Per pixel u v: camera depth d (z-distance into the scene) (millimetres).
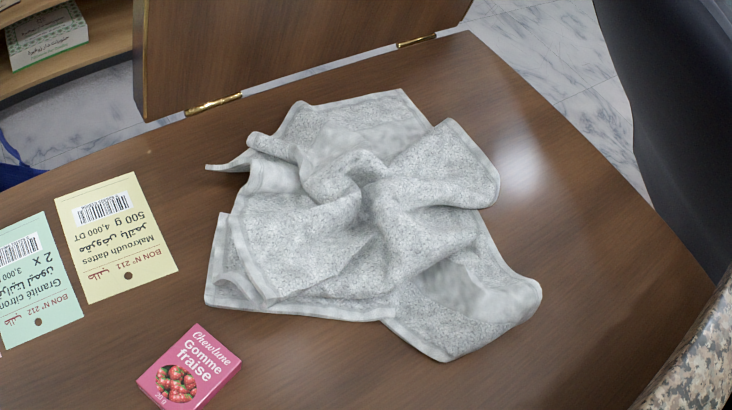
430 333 420
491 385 411
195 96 509
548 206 538
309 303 421
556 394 414
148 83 454
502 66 667
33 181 439
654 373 439
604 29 788
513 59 2106
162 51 433
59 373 347
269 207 466
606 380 428
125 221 436
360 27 573
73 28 1509
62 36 1493
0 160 1370
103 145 1479
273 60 535
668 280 510
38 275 388
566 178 568
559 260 499
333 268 413
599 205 554
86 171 458
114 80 1638
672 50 549
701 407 254
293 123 516
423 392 398
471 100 613
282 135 517
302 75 1803
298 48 542
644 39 608
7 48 1486
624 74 757
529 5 2422
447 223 489
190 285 415
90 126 1510
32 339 356
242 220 418
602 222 540
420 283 451
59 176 449
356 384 393
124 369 363
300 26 514
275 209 466
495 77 649
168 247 431
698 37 503
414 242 407
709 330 292
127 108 1578
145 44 412
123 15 1690
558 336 448
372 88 592
